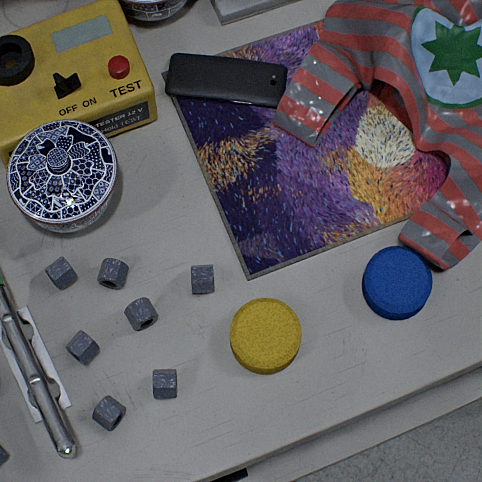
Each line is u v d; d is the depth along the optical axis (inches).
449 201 38.70
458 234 36.79
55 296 37.70
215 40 41.95
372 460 70.55
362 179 39.31
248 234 38.45
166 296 37.68
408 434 71.23
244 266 37.97
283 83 40.60
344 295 37.65
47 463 35.30
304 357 36.76
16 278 37.98
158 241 38.51
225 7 41.56
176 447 35.54
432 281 36.82
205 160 39.65
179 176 39.54
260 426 35.81
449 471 70.14
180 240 38.52
